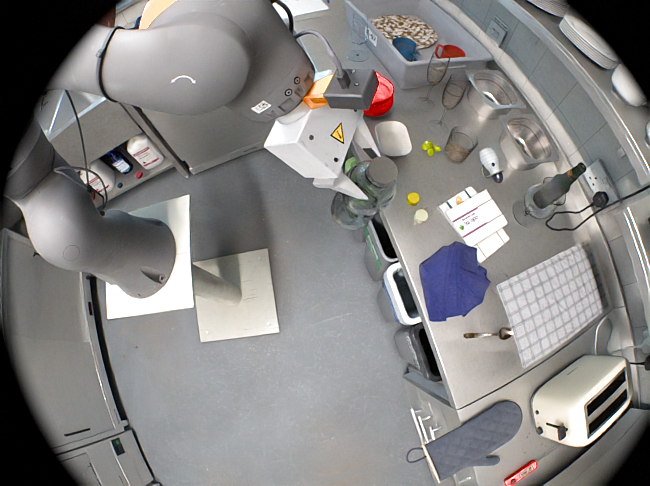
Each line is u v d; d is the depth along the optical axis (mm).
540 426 597
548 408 562
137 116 1104
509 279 724
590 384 492
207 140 1503
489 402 654
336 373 1523
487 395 659
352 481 1378
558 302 710
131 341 1526
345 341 1562
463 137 822
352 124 375
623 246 626
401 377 1414
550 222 766
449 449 603
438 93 862
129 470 1118
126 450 1197
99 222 460
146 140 1354
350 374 1523
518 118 741
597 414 459
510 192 783
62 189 368
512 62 784
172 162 1558
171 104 198
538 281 724
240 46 175
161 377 1486
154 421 1418
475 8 774
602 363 538
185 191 1747
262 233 1687
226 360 1526
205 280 1116
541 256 741
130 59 143
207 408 1458
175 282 751
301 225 1699
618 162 552
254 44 194
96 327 1534
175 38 145
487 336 693
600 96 333
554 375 658
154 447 1375
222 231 1688
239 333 1548
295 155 340
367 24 793
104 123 1002
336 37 926
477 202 757
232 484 1349
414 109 841
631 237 299
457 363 678
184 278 754
